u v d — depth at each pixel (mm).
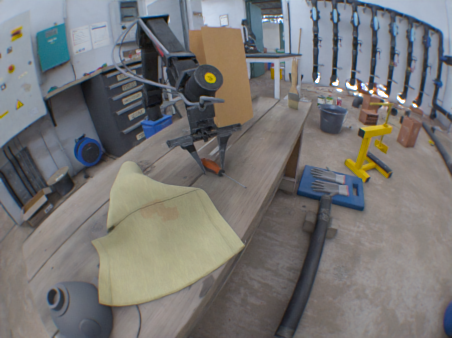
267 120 644
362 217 846
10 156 760
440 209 713
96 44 1230
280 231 862
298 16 2785
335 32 2485
